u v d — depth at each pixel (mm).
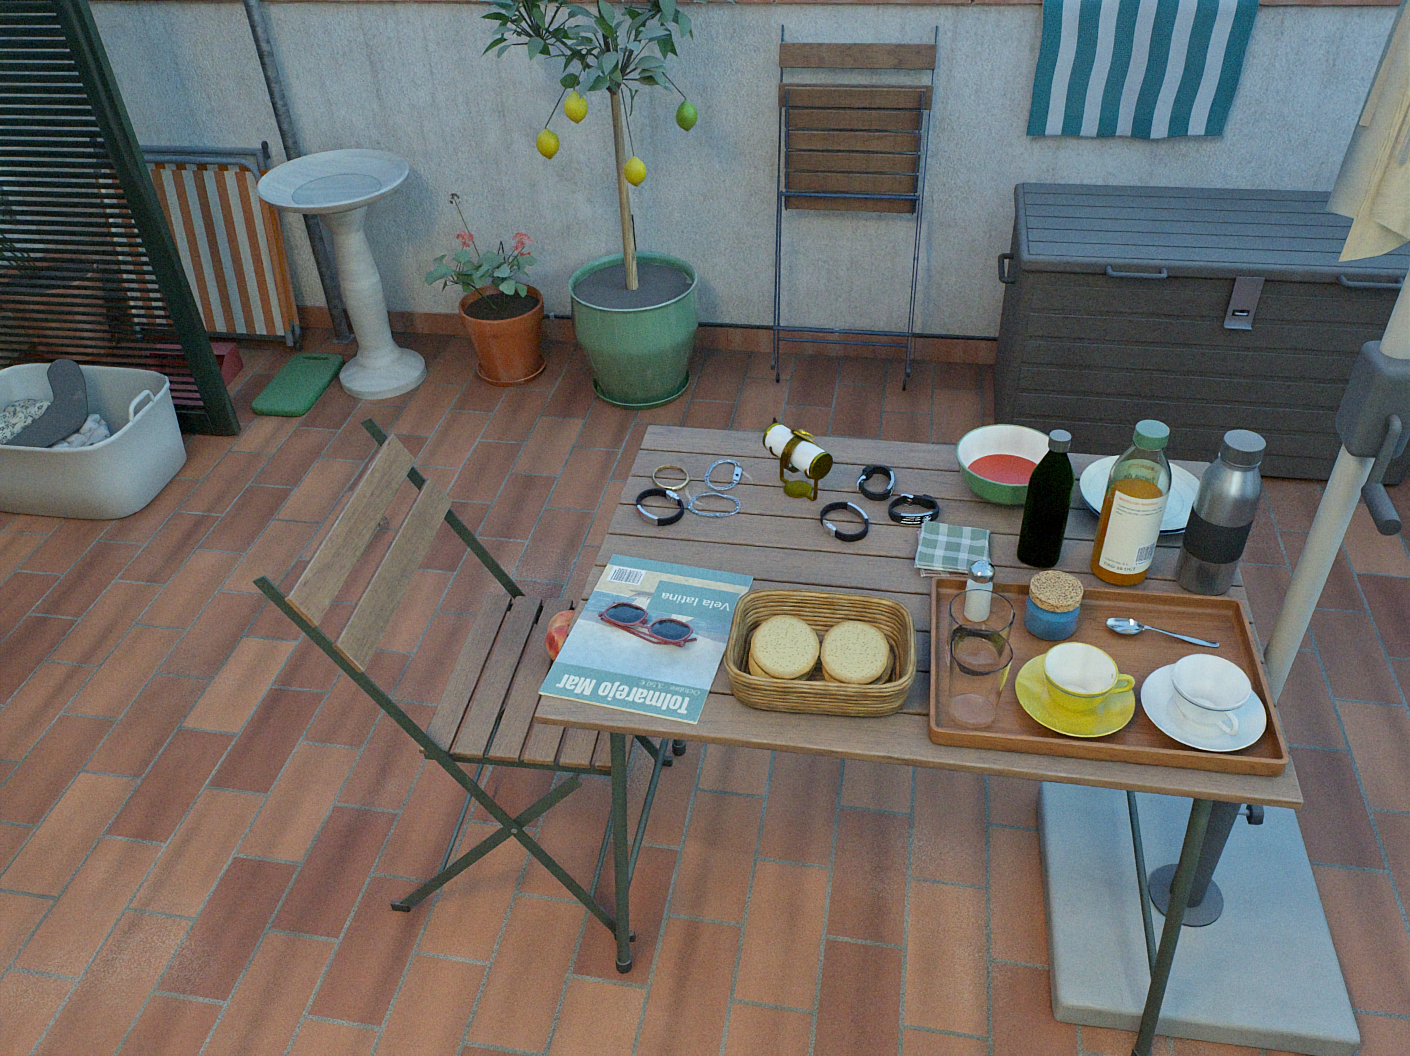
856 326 3433
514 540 2854
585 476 3056
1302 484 2898
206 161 3371
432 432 3255
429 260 3555
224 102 3343
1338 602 2557
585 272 3271
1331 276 2535
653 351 3135
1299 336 2645
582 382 3435
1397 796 2143
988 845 2096
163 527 2957
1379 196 1107
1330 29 2712
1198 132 2864
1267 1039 1757
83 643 2624
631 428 3228
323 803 2235
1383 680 2370
